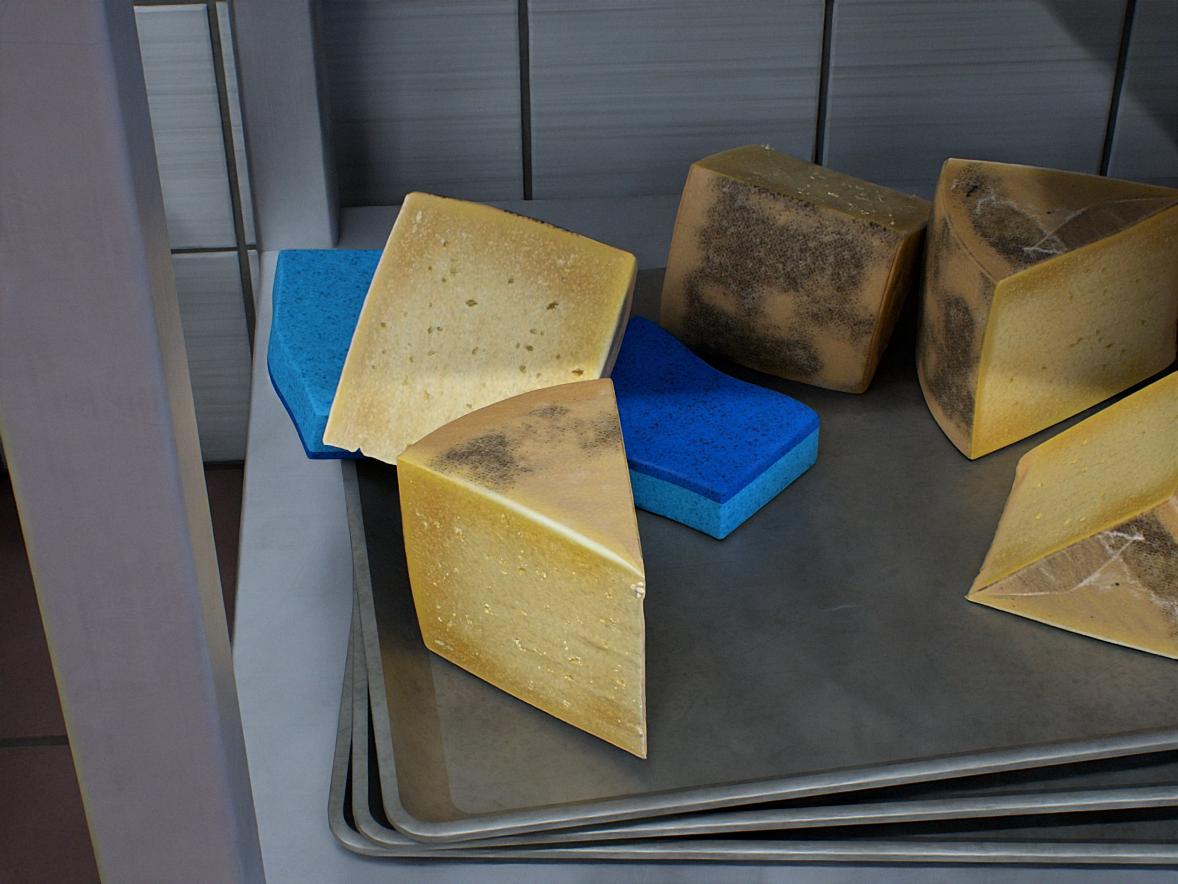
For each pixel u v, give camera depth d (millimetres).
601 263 925
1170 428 907
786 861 900
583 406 879
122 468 565
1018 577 917
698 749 881
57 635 601
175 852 658
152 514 575
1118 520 882
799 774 870
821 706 896
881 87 1218
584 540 822
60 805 1181
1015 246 947
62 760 1202
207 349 1308
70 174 510
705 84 1212
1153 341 1013
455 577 879
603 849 877
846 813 860
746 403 981
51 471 565
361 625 901
